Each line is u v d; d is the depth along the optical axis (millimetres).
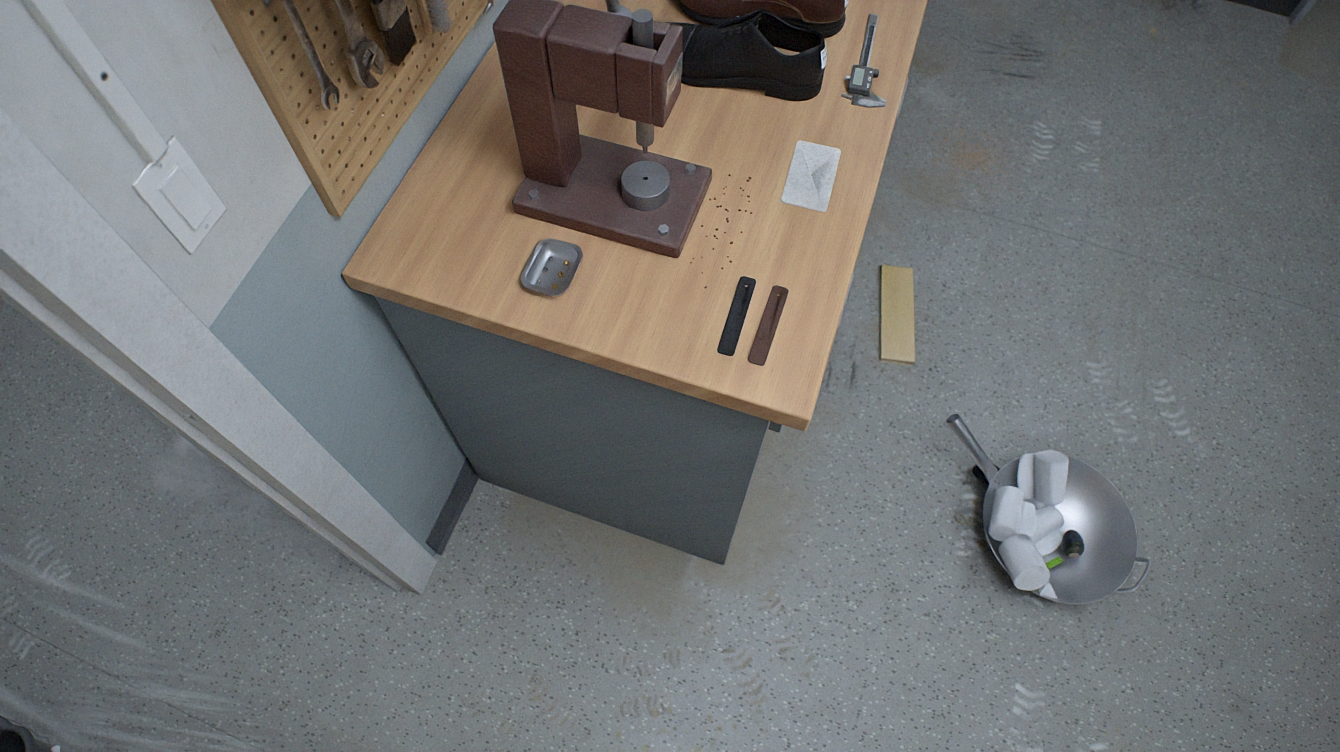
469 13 1200
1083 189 2310
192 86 766
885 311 2097
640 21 860
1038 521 1757
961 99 2491
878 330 2093
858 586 1778
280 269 990
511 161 1204
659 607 1766
